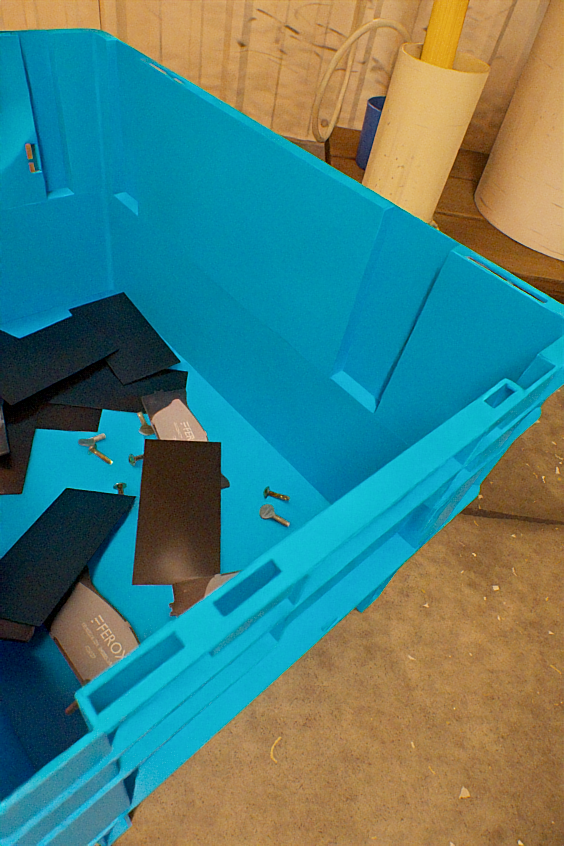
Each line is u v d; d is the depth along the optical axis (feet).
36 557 1.476
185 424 1.928
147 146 1.806
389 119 1.958
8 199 1.918
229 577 1.564
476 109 3.442
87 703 0.472
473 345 1.182
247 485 1.860
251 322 1.763
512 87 3.330
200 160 1.628
